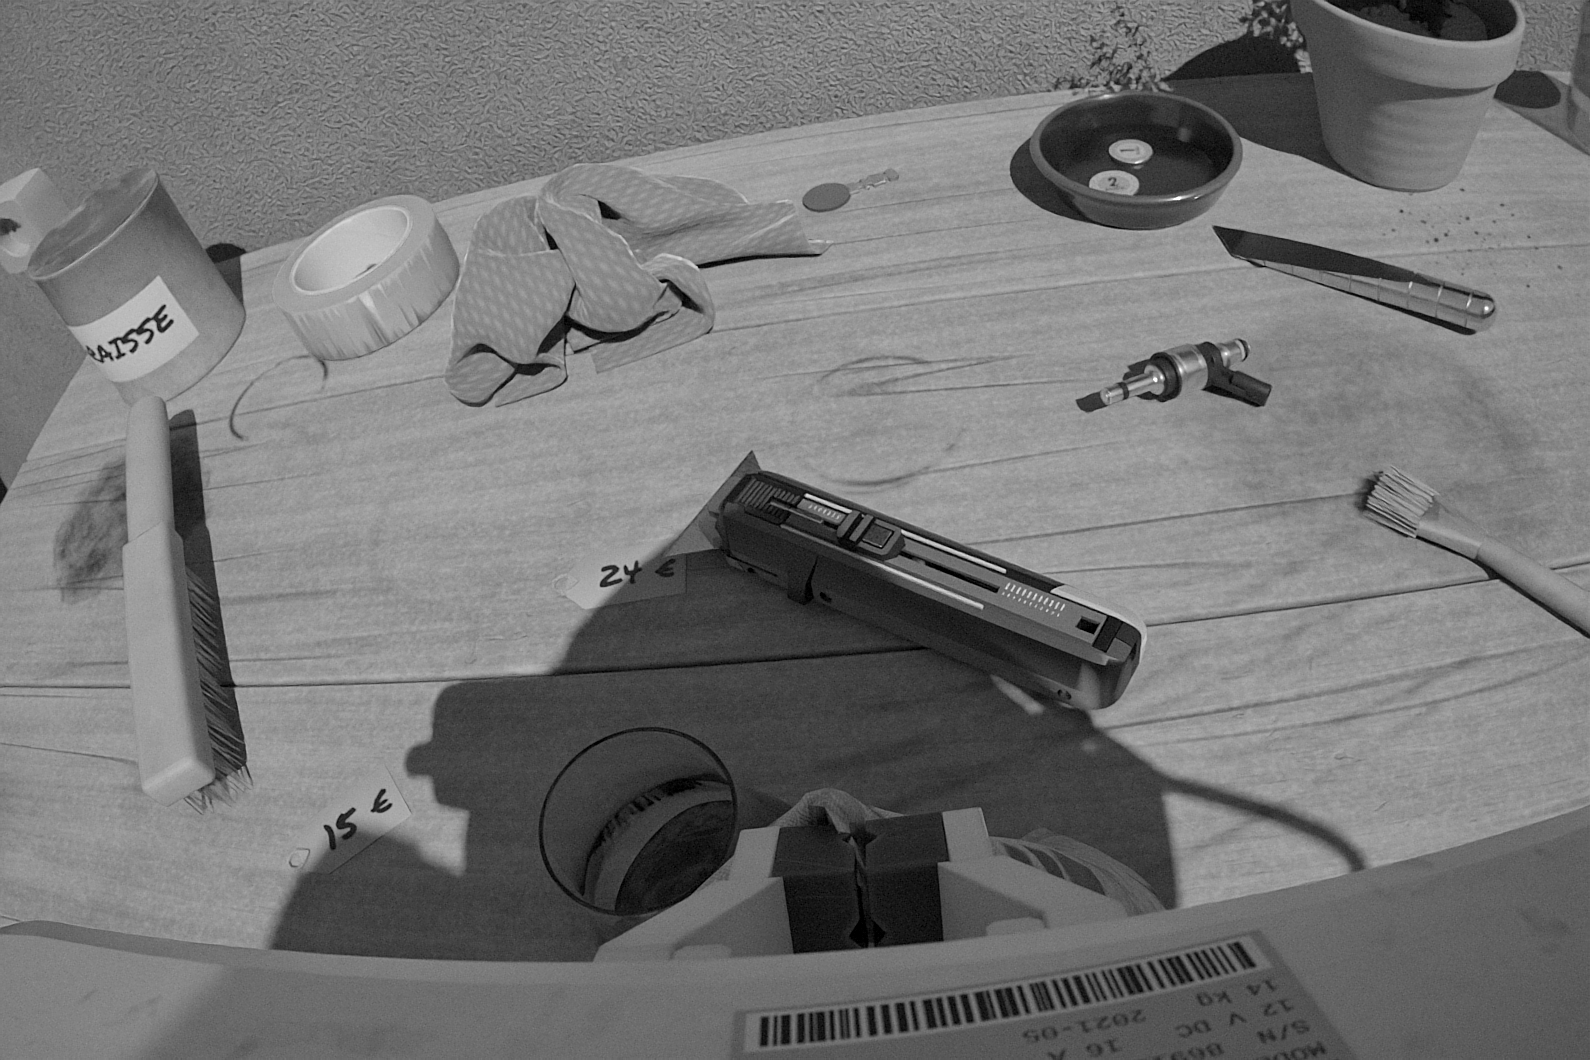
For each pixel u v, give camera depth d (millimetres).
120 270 531
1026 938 79
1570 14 510
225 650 443
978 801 323
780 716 361
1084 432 411
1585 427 349
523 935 325
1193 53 591
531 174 692
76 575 508
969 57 610
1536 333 386
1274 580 347
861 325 483
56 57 596
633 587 412
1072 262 480
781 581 387
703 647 387
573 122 660
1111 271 470
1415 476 358
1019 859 169
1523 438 355
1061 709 337
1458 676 303
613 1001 76
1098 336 444
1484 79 384
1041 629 327
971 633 341
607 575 419
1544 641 300
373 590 445
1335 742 303
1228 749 312
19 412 901
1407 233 444
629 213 513
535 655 402
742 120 655
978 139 566
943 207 530
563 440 479
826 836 124
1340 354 406
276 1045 69
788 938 115
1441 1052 51
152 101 635
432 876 347
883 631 374
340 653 425
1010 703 343
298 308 546
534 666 399
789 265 525
